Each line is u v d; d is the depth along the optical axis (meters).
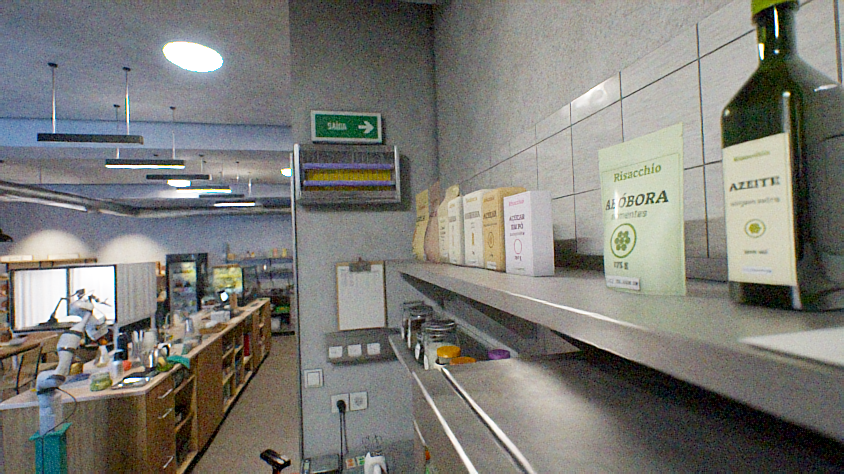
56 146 3.537
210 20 2.123
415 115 1.905
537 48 0.958
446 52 1.723
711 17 0.514
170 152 3.883
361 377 1.816
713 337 0.231
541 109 0.949
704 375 0.222
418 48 1.916
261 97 3.217
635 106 0.648
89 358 6.916
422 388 0.332
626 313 0.314
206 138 3.812
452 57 1.639
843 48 0.382
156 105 3.307
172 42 2.288
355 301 1.803
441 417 0.274
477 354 1.367
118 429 2.412
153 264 7.505
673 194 0.400
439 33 1.825
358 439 1.806
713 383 0.217
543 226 0.667
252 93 3.129
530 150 1.002
